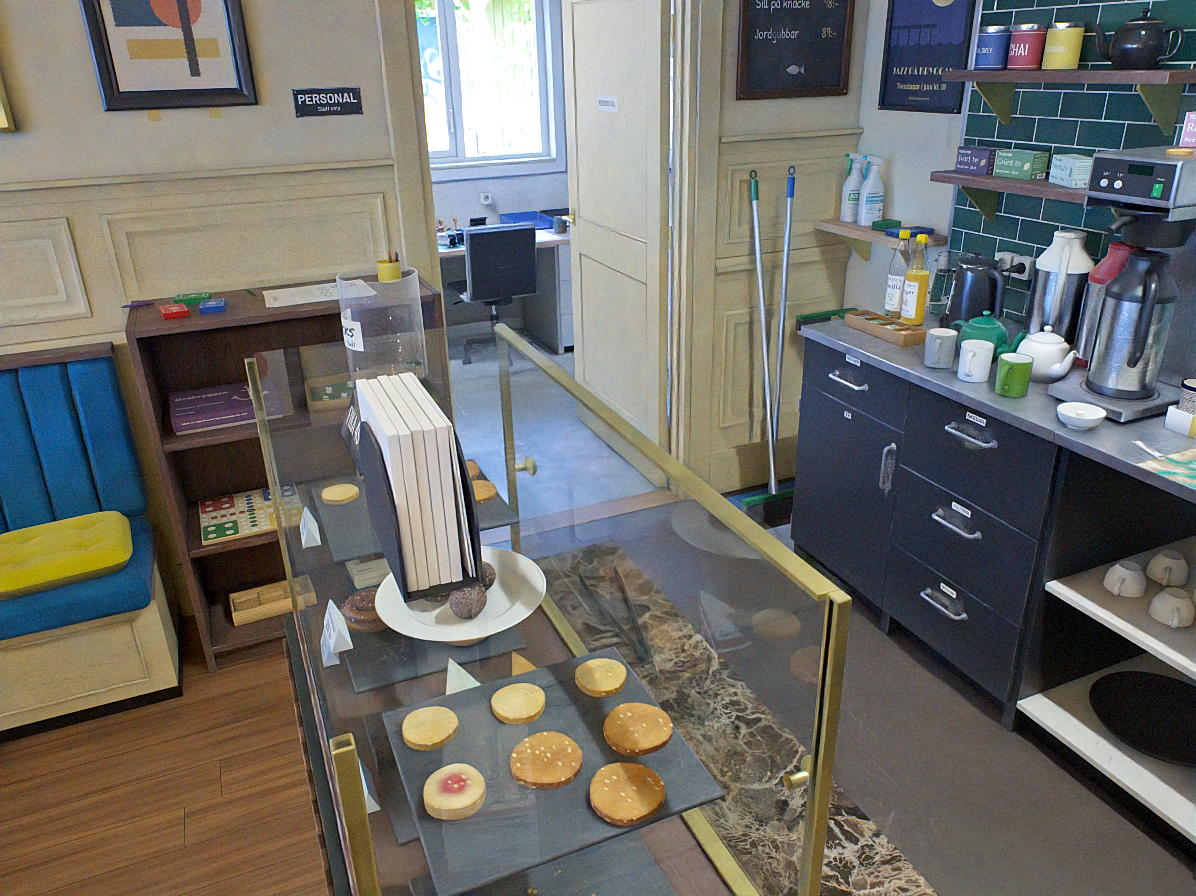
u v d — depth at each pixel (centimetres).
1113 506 222.7
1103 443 198.6
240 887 202.1
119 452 263.0
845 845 97.4
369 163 271.9
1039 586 223.4
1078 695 239.2
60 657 241.4
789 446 384.0
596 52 361.1
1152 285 197.0
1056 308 248.0
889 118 325.4
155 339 265.4
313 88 261.0
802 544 316.3
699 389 354.6
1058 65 243.4
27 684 240.4
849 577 293.8
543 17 558.3
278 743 244.8
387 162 273.9
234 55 249.0
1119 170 195.3
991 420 225.3
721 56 306.8
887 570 274.7
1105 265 235.8
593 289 409.6
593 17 357.7
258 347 278.2
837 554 297.7
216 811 223.0
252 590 292.1
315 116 264.0
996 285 271.3
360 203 277.5
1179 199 186.2
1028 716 240.8
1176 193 185.3
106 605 235.2
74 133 241.9
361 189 276.3
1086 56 250.0
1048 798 220.5
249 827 218.0
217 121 254.5
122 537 245.4
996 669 239.5
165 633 252.8
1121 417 205.9
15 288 249.4
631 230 361.2
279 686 267.3
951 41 292.3
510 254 510.7
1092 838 209.1
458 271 585.5
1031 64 253.3
